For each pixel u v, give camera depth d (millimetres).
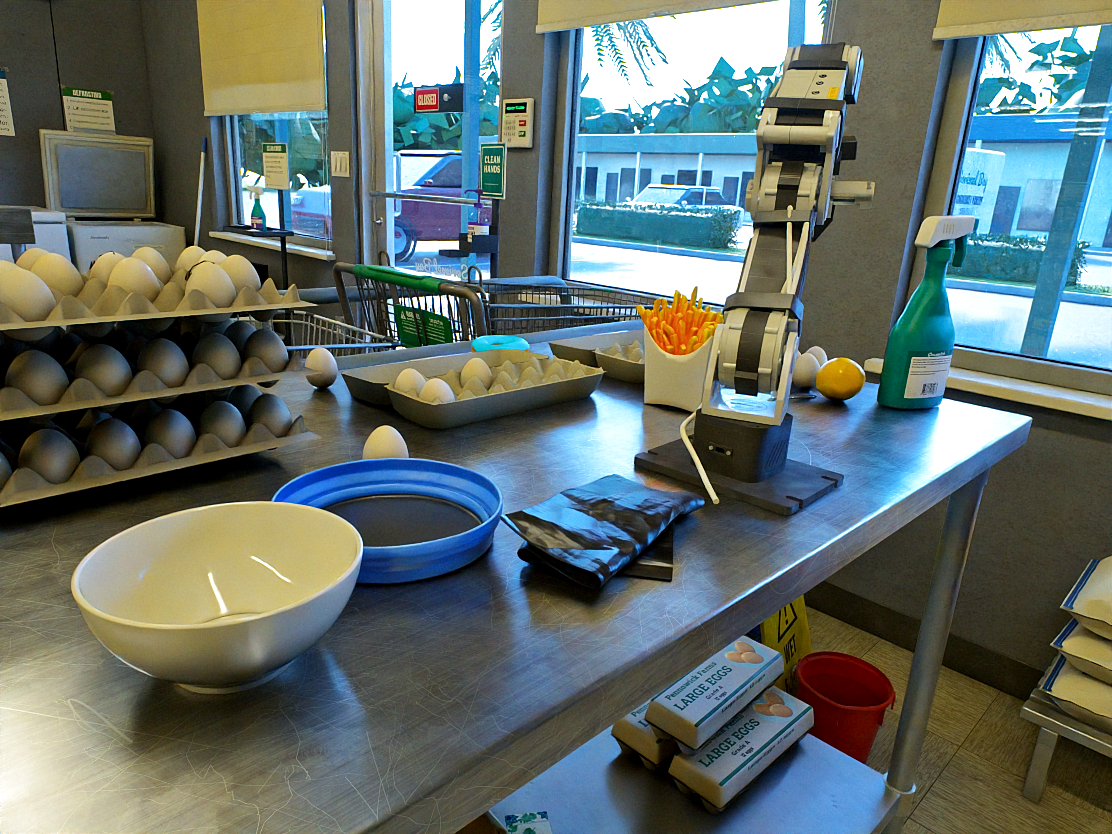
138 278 677
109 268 704
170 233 4905
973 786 1619
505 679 445
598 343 1347
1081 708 1508
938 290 1051
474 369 971
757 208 837
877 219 1958
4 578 523
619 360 1143
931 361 1069
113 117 5099
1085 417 1716
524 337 1523
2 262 613
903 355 1061
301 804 350
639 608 529
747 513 700
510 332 3035
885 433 970
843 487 777
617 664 466
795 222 797
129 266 676
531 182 2806
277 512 500
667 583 566
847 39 1933
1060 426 1753
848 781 1280
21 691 414
